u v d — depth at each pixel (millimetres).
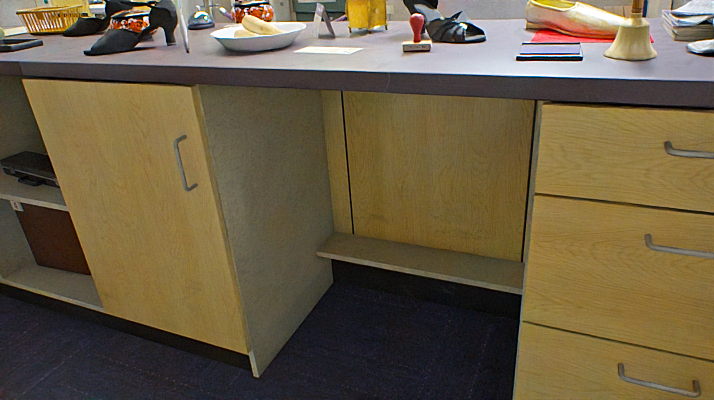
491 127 1436
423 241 1696
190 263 1346
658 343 906
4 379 1542
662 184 789
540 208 887
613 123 780
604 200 847
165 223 1317
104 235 1449
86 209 1430
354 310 1722
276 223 1464
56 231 1777
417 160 1575
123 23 1413
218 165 1198
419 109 1500
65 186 1424
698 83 718
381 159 1626
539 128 848
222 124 1193
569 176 842
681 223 803
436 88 875
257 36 1122
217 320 1406
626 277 878
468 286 1642
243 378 1480
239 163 1271
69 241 1777
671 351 903
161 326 1533
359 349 1554
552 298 954
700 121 732
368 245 1729
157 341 1639
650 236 824
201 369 1524
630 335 922
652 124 759
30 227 1818
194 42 1359
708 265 814
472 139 1474
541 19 1142
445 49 1040
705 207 779
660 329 893
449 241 1655
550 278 937
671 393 939
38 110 1328
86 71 1201
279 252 1499
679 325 876
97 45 1270
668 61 825
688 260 823
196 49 1253
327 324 1668
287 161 1478
